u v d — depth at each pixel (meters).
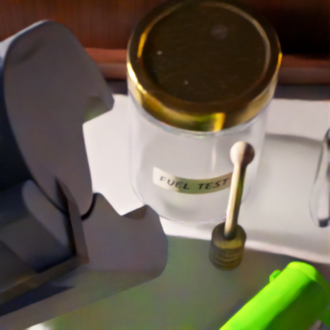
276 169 0.598
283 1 0.603
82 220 0.245
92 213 0.252
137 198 0.591
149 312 0.557
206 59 0.497
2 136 0.226
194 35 0.504
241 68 0.494
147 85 0.490
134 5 0.612
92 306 0.559
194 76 0.493
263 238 0.577
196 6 0.512
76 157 0.256
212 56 0.498
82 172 0.256
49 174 0.236
